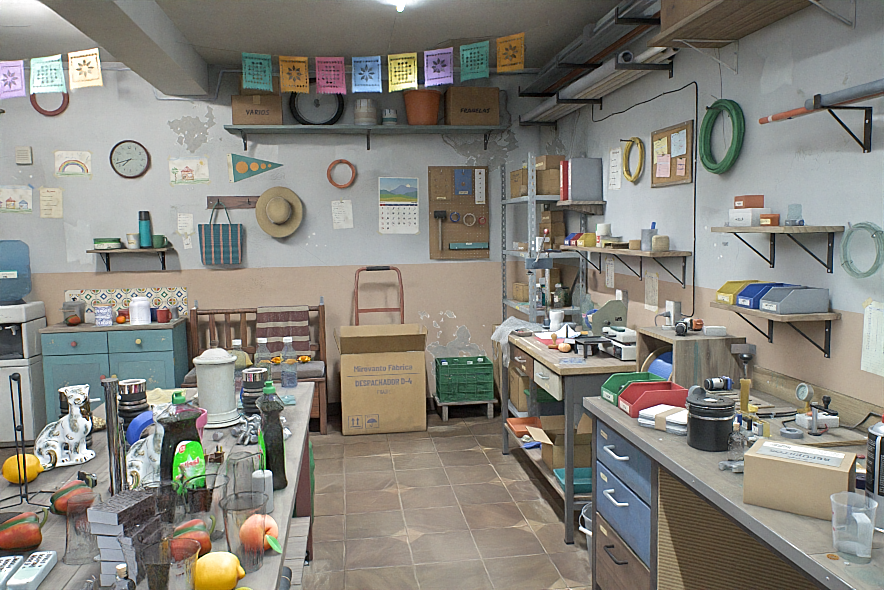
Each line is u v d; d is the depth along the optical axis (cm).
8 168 482.6
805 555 129.4
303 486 295.0
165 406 178.9
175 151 496.9
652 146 339.2
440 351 537.1
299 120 498.3
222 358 233.1
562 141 480.1
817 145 223.4
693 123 300.9
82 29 330.2
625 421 218.0
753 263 260.3
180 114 495.1
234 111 471.7
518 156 531.8
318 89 404.3
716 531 200.8
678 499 198.2
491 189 531.2
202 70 476.5
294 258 515.3
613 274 395.8
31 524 143.3
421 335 470.4
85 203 491.6
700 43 269.9
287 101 504.5
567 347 335.3
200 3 363.2
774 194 246.4
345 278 521.9
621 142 379.3
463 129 499.1
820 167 222.3
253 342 516.7
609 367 303.0
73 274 494.8
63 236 491.6
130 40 350.7
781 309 214.0
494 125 497.2
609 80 356.3
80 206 491.3
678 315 317.8
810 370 230.1
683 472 175.9
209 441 218.3
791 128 236.0
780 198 243.1
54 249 491.5
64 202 489.6
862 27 202.7
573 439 305.4
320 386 476.5
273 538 141.8
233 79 497.9
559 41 451.5
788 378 236.9
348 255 520.6
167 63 400.2
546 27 418.8
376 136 515.6
